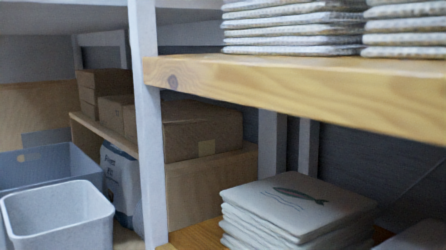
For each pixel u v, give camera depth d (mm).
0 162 1452
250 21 552
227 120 963
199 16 946
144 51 602
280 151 944
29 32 1894
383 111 260
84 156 1402
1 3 572
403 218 747
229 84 409
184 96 1438
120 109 1167
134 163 1348
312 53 469
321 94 304
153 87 622
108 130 1254
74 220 1060
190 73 477
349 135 827
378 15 382
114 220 1483
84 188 1050
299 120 948
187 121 903
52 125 1841
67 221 1049
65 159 1585
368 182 804
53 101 1824
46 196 1011
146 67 590
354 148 821
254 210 587
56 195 1025
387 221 779
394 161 746
